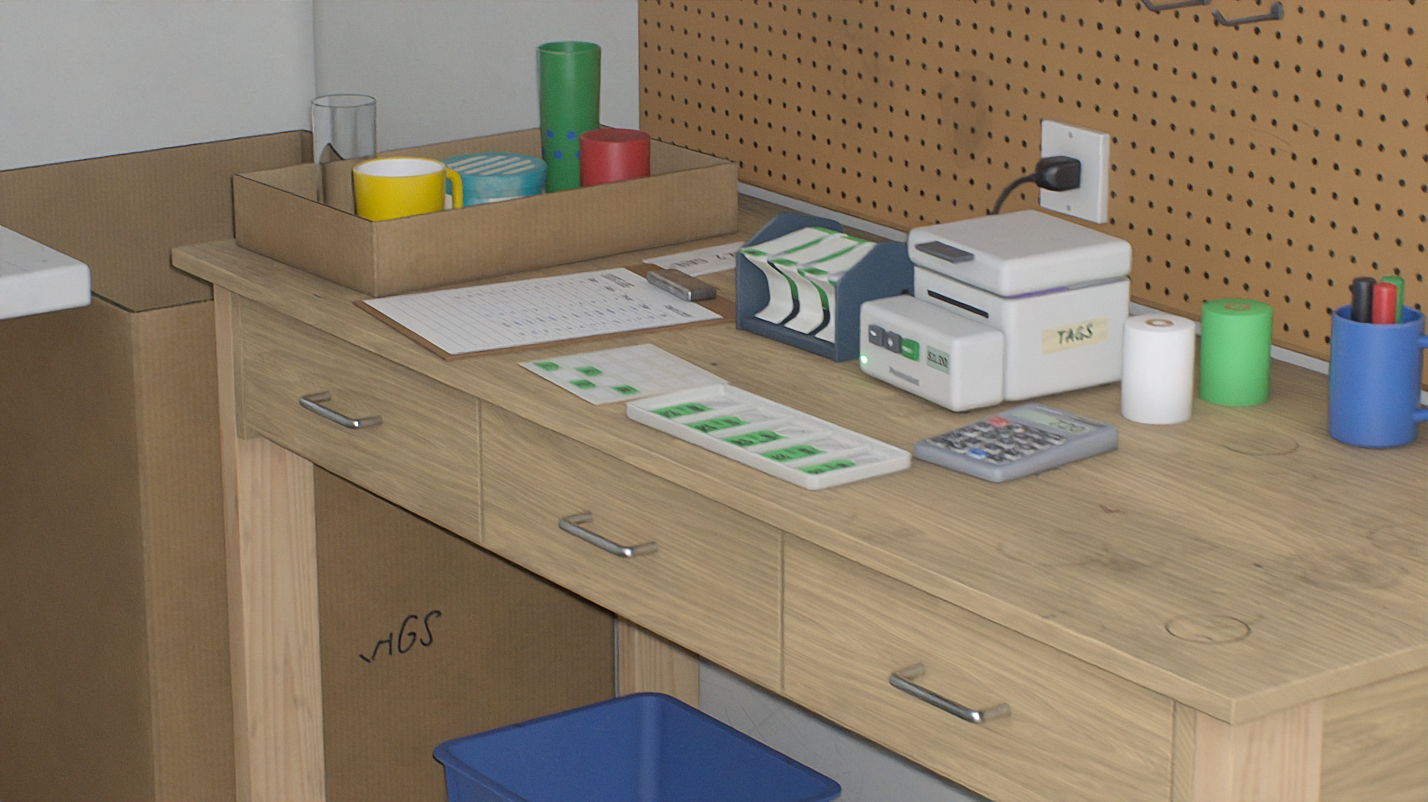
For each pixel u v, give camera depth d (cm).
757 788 363.8
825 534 263.6
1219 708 229.7
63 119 429.1
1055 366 295.0
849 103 346.5
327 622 378.1
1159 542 259.6
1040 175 316.1
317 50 446.8
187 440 362.6
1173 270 311.0
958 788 359.4
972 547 258.6
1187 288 309.8
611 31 389.4
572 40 396.4
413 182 332.7
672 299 327.6
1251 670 233.6
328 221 333.9
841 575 268.0
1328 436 285.9
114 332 359.2
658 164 363.5
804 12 350.1
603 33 390.8
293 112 448.0
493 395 301.3
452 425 314.2
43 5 424.0
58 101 428.1
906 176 340.8
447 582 386.3
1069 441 278.8
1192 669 233.8
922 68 335.9
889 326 297.0
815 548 270.2
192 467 363.8
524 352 311.2
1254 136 299.5
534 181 347.6
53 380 374.3
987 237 297.7
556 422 293.3
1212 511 266.8
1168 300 312.2
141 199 432.2
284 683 361.4
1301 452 281.6
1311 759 238.9
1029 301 291.8
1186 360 288.7
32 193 423.2
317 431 336.2
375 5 432.5
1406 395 281.4
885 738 266.8
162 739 369.3
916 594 260.4
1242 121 300.4
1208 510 267.0
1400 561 255.4
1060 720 248.6
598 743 375.2
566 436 298.2
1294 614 244.3
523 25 404.5
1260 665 234.6
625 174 349.6
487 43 411.9
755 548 277.1
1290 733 237.0
